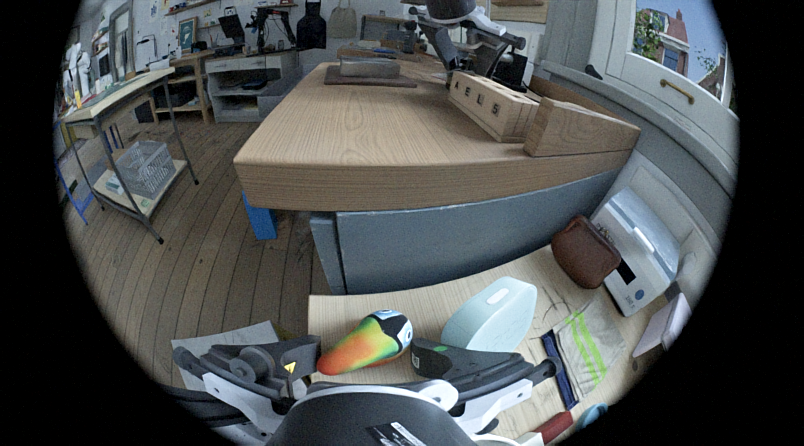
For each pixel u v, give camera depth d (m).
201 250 0.654
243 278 0.639
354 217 0.124
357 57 0.293
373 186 0.114
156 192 0.591
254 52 1.699
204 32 1.713
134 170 0.446
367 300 0.161
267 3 1.781
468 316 0.098
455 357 0.065
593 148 0.156
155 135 1.337
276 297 0.621
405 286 0.206
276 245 0.862
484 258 0.210
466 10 0.172
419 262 0.175
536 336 0.112
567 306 0.134
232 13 1.740
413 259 0.169
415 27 0.771
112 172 0.456
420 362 0.078
